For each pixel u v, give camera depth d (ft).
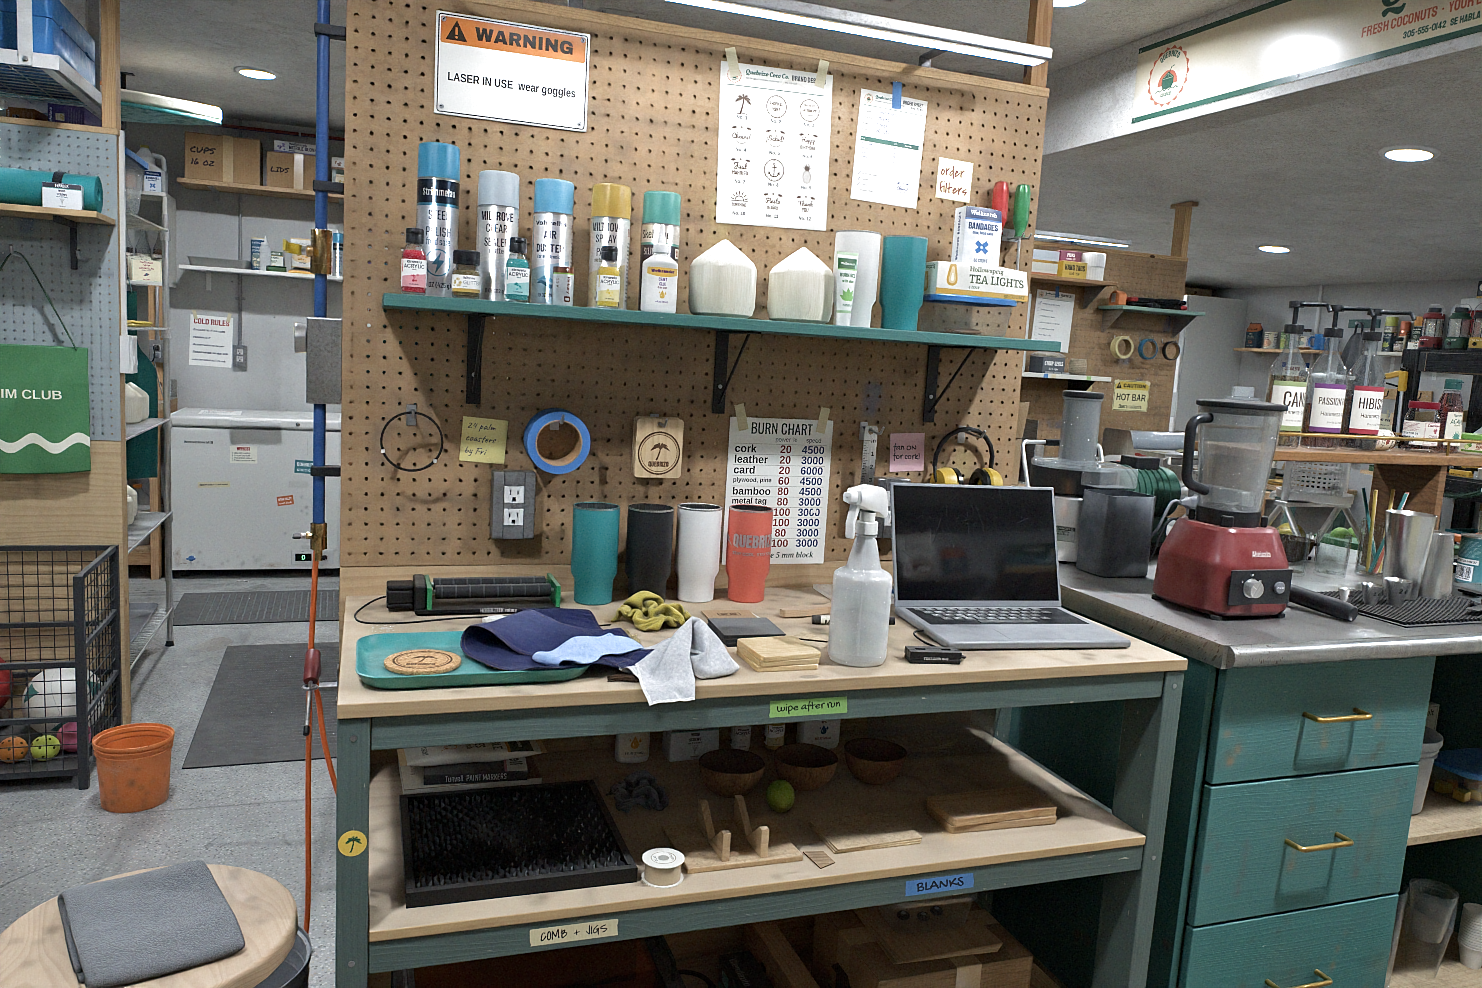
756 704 4.743
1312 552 8.899
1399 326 19.284
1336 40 8.937
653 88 5.947
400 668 4.488
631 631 5.410
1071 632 5.733
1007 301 6.301
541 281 5.510
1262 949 6.165
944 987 5.776
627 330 6.098
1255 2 9.777
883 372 6.689
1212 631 5.894
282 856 8.743
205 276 19.023
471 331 5.787
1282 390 7.325
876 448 6.757
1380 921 6.483
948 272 6.237
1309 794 6.108
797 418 6.536
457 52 5.564
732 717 4.712
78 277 10.424
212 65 14.922
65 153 10.235
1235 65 9.989
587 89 5.815
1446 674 8.000
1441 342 16.852
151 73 15.630
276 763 10.582
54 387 10.332
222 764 10.432
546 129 5.784
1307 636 5.910
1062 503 7.604
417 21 5.487
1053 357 14.790
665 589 6.036
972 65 12.648
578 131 5.843
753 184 6.220
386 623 5.257
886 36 5.924
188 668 13.272
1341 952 6.403
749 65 6.110
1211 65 10.277
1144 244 19.634
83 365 10.398
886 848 5.310
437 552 5.918
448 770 5.596
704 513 6.006
